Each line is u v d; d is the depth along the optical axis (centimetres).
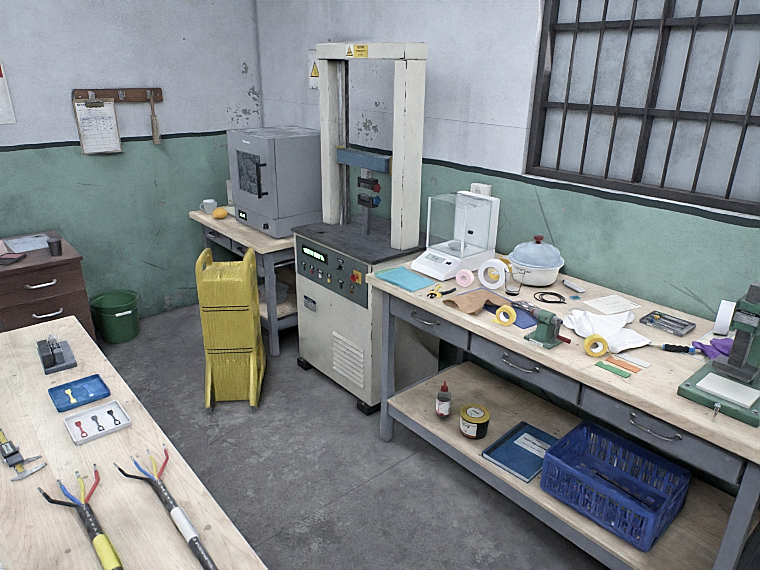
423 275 234.8
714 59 184.3
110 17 321.7
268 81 385.1
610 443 208.3
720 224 187.1
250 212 331.6
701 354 172.7
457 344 209.8
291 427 274.6
